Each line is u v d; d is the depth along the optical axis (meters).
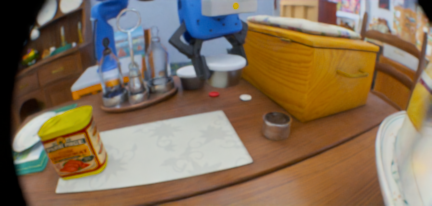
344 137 0.310
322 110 0.357
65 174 0.205
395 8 2.884
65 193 0.194
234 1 0.256
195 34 0.288
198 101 0.429
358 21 4.422
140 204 0.205
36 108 1.260
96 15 0.585
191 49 0.304
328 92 0.341
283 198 0.215
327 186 0.224
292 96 0.361
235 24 0.324
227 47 1.952
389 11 3.448
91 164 0.220
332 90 0.343
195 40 0.304
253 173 0.251
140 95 0.395
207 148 0.291
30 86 0.903
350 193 0.209
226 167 0.259
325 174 0.242
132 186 0.226
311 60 0.293
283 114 0.327
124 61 0.841
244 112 0.386
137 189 0.222
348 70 0.337
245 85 0.504
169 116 0.376
